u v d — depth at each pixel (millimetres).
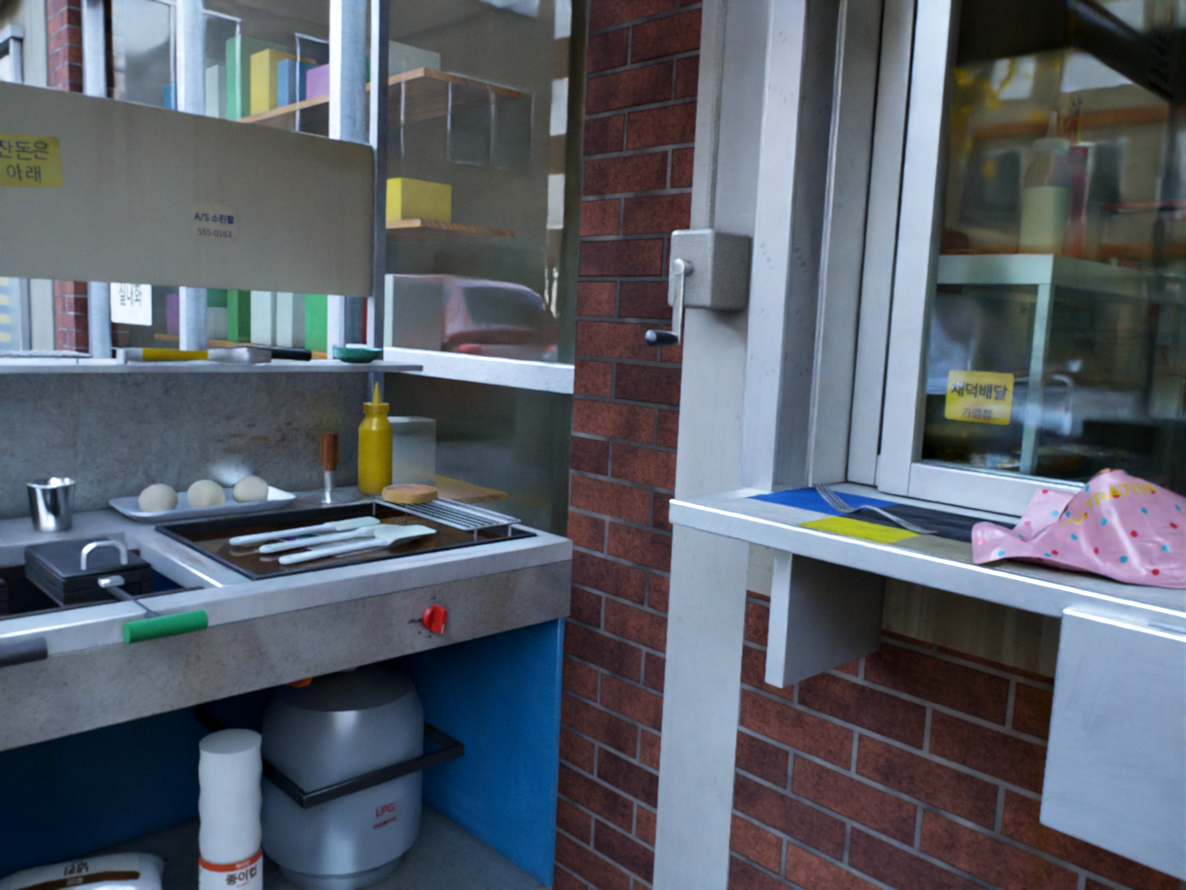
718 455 1458
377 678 1562
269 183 1665
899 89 1304
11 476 1455
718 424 1455
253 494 1602
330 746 1462
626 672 1630
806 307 1321
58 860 1564
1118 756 819
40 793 1533
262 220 1665
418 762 1528
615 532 1630
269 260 1682
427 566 1301
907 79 1295
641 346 1562
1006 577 896
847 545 1017
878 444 1360
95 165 1475
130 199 1516
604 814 1690
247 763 1210
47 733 998
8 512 1458
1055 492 1051
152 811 1661
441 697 1750
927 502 1261
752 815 1450
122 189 1506
